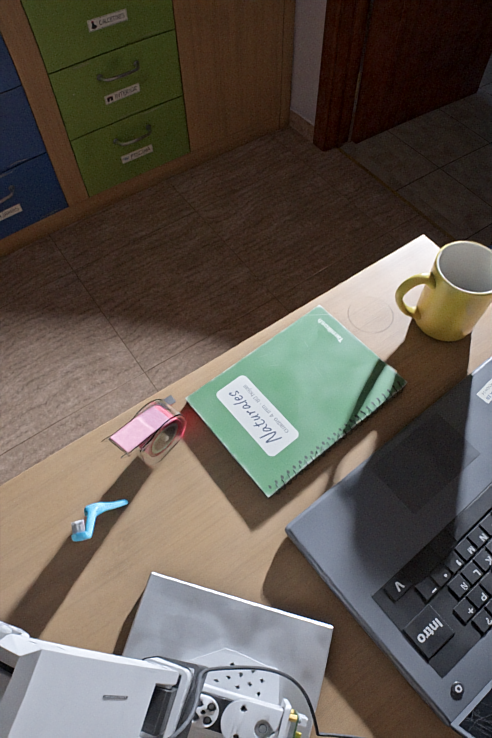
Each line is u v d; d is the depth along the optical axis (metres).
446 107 2.113
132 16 1.325
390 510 0.479
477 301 0.519
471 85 2.100
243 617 0.436
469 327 0.569
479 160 1.923
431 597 0.439
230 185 1.850
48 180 1.571
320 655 0.420
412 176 1.868
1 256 1.678
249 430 0.530
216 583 0.463
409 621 0.429
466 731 0.366
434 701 0.396
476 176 1.872
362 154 1.935
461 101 2.142
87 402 1.402
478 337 0.598
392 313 0.617
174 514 0.495
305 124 1.942
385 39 1.604
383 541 0.464
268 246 1.695
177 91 1.608
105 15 1.281
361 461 0.521
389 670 0.424
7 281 1.630
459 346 0.592
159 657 0.346
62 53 1.291
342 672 0.425
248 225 1.746
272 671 0.355
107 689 0.244
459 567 0.450
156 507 0.499
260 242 1.704
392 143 1.971
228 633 0.429
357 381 0.558
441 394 0.560
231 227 1.741
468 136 2.004
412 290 0.635
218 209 1.787
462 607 0.433
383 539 0.465
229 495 0.504
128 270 1.647
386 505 0.481
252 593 0.458
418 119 2.060
